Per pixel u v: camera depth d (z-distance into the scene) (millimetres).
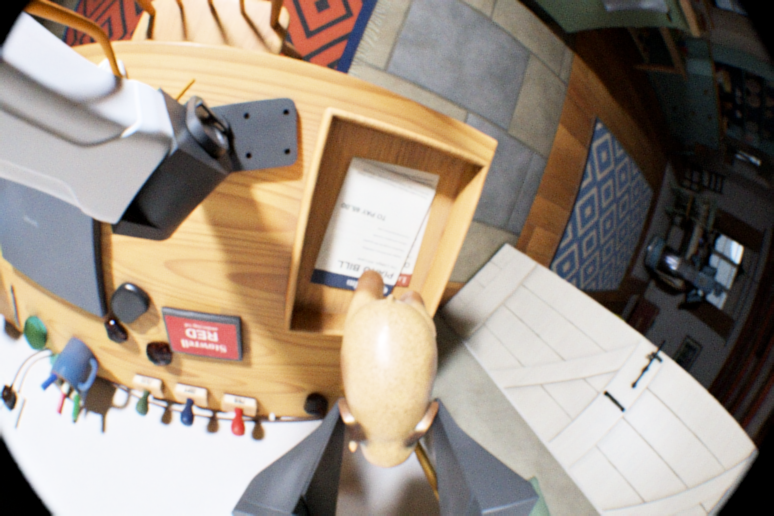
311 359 372
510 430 524
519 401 846
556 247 1628
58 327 193
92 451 130
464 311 1304
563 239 1618
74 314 207
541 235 1521
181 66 181
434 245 353
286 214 283
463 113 1063
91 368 216
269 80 222
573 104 1231
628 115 1458
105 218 86
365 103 263
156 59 164
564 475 374
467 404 596
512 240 1444
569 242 1661
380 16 796
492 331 1145
